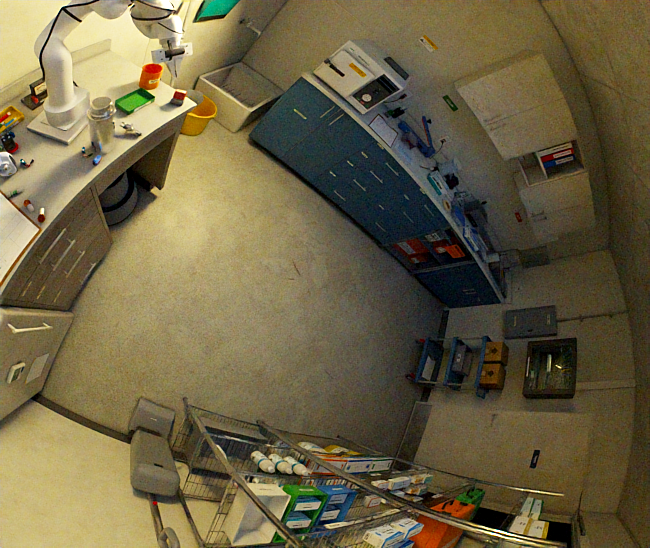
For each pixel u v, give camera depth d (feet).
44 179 1.195
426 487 3.485
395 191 6.184
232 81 5.368
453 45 3.384
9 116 0.756
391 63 3.825
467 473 5.362
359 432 6.708
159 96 1.985
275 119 5.095
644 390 2.715
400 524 1.544
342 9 3.207
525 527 1.154
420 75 4.441
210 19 2.291
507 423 5.665
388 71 3.538
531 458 4.336
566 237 6.827
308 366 6.123
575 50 1.903
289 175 6.828
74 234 1.924
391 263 9.044
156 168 3.564
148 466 1.910
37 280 1.504
